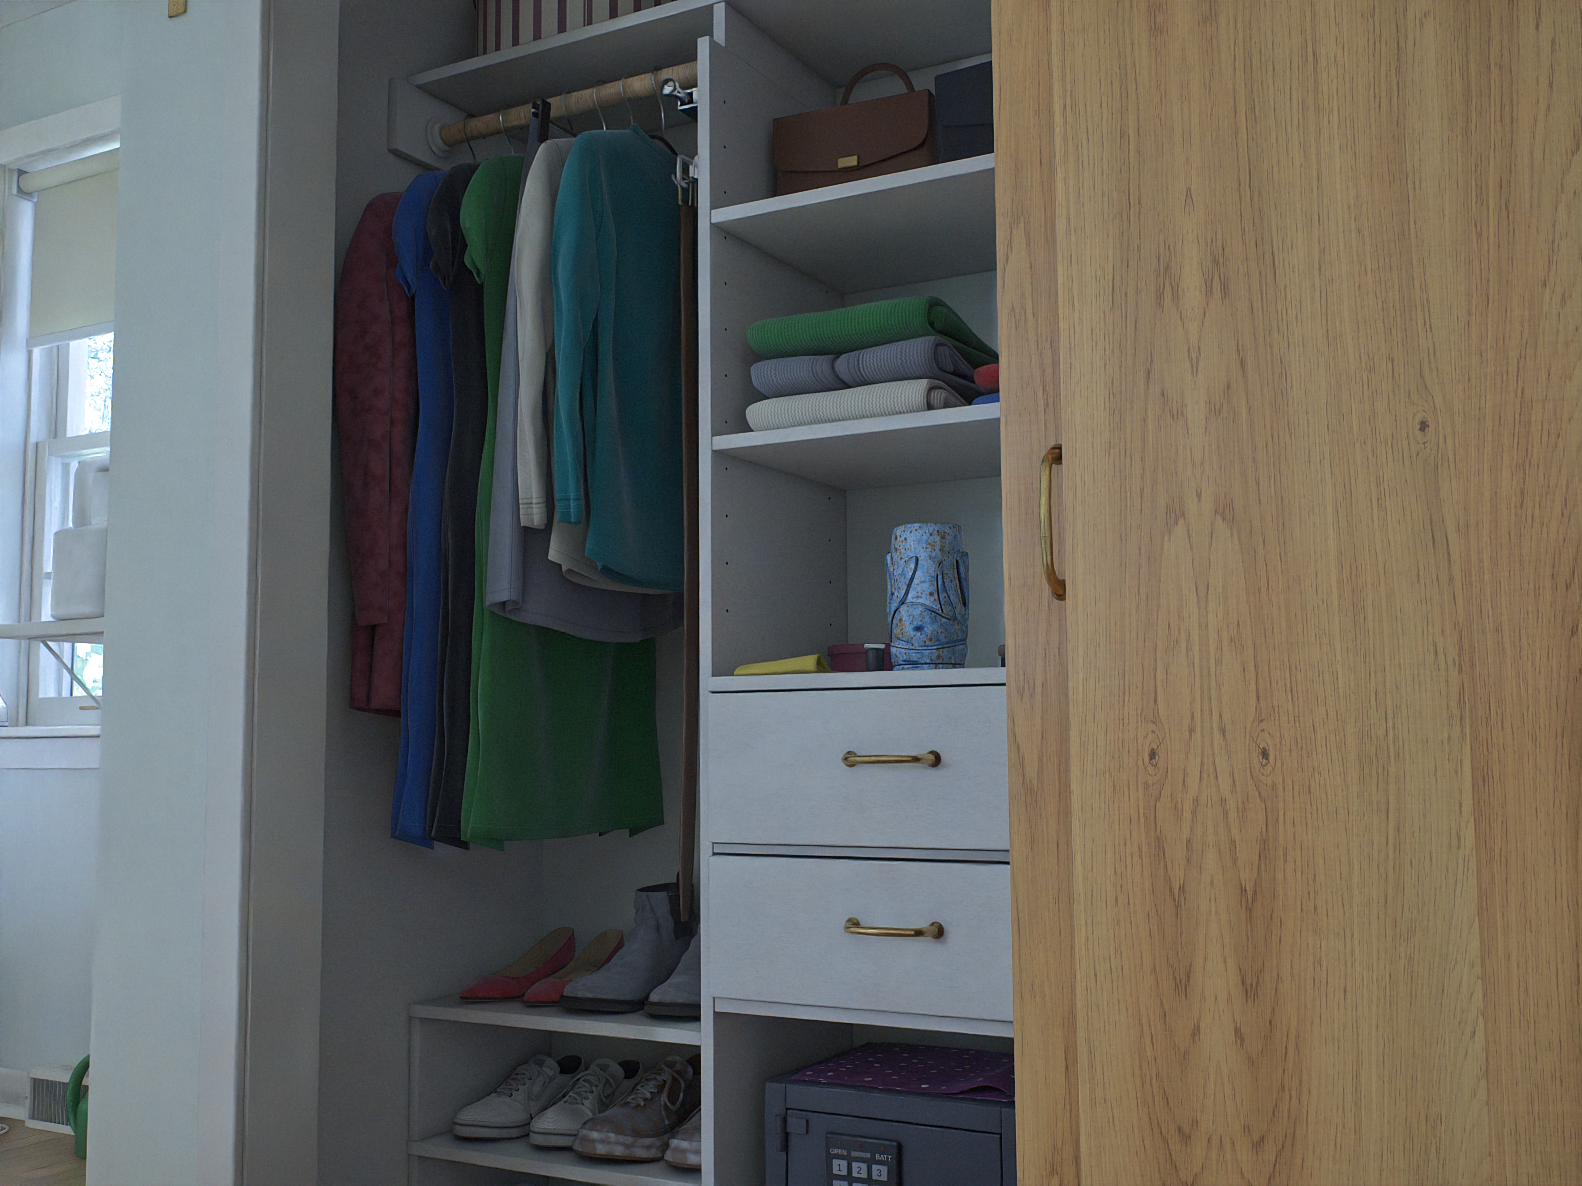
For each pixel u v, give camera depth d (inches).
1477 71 51.15
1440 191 51.42
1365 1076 50.40
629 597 90.26
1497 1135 48.43
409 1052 92.60
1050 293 59.59
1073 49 58.08
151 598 79.33
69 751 127.97
